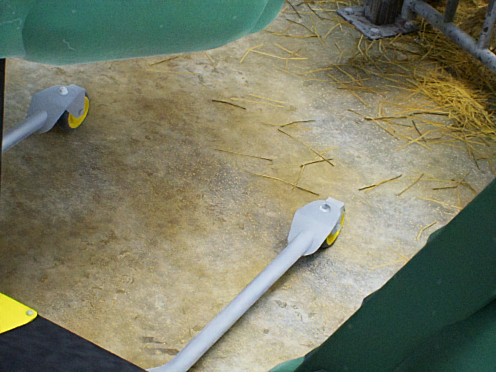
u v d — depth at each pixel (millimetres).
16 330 1822
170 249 2197
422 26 2915
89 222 2226
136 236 2213
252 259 2204
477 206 84
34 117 2314
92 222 2227
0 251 2137
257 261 2202
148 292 2105
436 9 2984
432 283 88
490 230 83
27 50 122
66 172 2329
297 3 2933
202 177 2369
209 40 131
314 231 2157
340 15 2906
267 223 2287
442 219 2363
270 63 2714
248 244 2235
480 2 3039
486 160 2532
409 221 2345
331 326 2097
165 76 2622
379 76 2729
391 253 2266
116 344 2002
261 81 2654
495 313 84
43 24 120
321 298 2148
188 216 2274
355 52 2795
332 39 2826
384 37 2850
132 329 2032
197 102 2562
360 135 2544
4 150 2252
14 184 2282
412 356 90
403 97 2676
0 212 2216
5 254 2133
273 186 2376
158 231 2231
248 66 2693
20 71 2568
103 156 2381
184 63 2670
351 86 2674
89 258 2152
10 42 121
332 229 2152
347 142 2519
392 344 92
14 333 1812
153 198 2302
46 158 2354
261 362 2012
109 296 2085
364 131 2557
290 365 104
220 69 2670
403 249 2279
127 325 2038
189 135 2469
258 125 2526
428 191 2426
